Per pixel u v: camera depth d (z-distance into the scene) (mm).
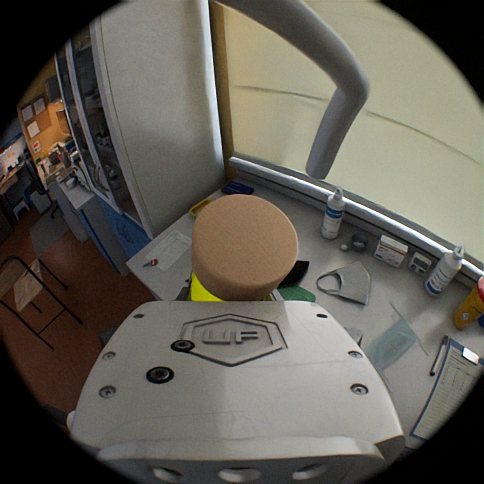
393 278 651
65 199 1711
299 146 758
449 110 367
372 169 639
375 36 368
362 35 388
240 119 832
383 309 585
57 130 2203
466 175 427
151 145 693
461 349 438
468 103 311
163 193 827
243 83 717
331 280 668
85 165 1045
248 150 909
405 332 525
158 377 55
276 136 788
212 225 134
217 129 895
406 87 416
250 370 62
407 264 681
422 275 638
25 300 1052
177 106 695
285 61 577
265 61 613
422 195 567
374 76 455
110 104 508
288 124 728
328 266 702
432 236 602
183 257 752
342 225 817
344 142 646
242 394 51
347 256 723
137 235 1026
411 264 654
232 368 63
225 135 955
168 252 768
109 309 1554
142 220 840
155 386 51
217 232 132
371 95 498
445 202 520
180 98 687
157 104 632
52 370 1132
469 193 444
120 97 519
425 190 552
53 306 1533
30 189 2199
